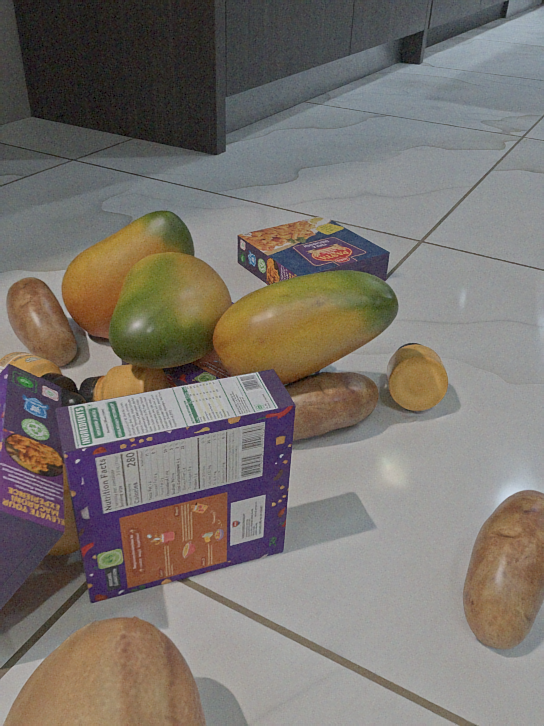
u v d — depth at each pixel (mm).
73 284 640
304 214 984
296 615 424
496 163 1216
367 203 1028
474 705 379
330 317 497
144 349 511
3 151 1184
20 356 562
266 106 1413
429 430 580
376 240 913
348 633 415
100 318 643
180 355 526
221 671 392
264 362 506
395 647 408
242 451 397
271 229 837
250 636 411
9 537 335
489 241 922
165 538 416
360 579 449
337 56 1502
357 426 582
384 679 391
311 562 459
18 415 392
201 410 383
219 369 582
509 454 558
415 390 583
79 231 907
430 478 531
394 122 1430
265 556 461
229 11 1108
